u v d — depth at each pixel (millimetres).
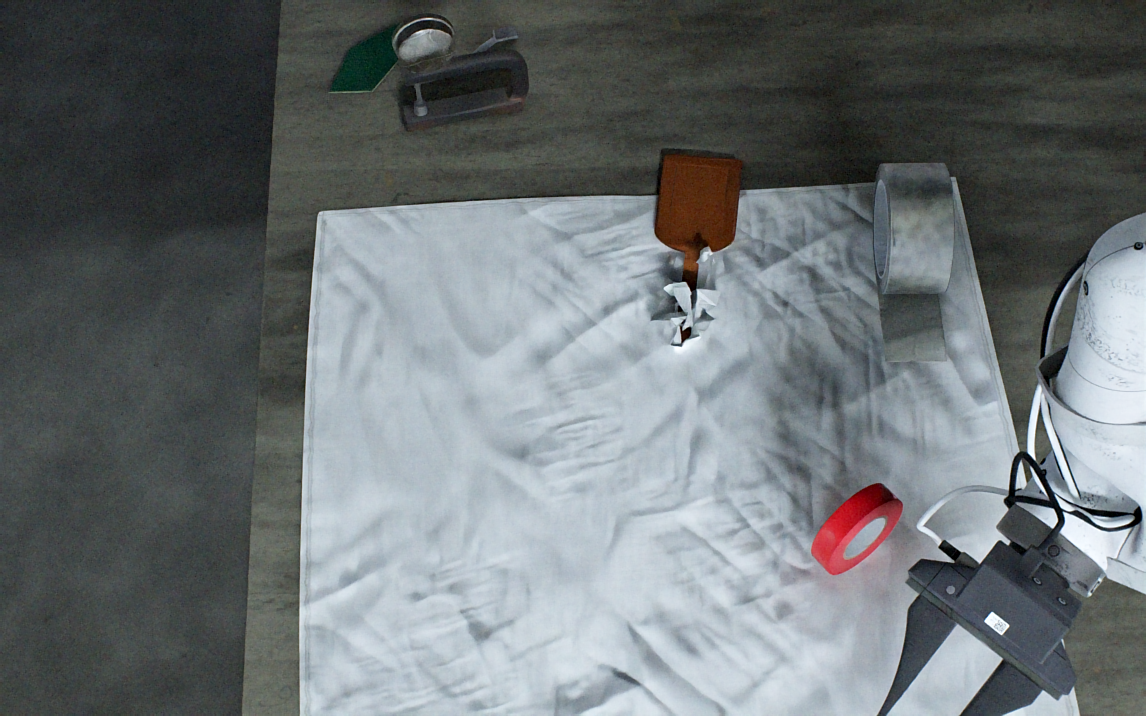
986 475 1366
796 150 1563
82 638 2155
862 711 1257
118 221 2536
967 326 1447
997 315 1454
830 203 1526
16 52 2742
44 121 2654
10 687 2119
